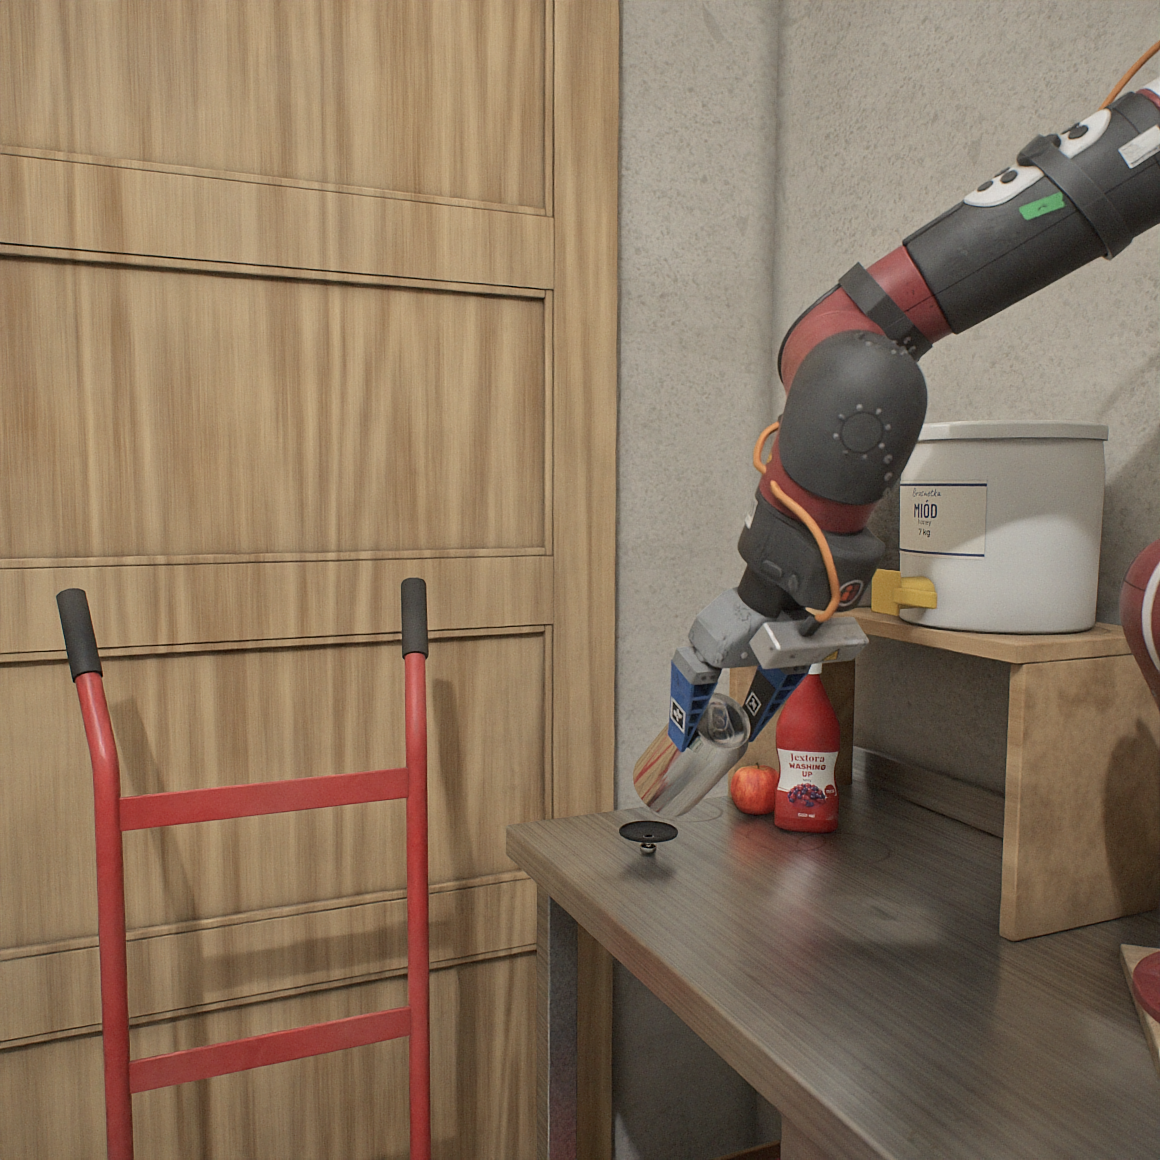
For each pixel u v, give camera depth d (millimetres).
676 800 917
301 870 1436
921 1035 811
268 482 1376
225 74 1314
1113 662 1000
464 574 1480
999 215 765
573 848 1228
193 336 1325
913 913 1044
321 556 1401
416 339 1439
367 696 1453
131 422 1304
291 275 1356
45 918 1312
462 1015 1550
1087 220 747
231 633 1360
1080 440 1001
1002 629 1011
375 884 1480
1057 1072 761
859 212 1497
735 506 1704
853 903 1069
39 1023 1306
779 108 1665
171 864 1367
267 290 1356
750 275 1679
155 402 1313
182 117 1299
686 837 1268
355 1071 1491
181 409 1326
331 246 1370
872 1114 709
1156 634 719
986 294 787
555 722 1556
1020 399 1243
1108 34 1119
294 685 1411
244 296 1345
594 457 1546
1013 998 871
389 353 1426
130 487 1310
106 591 1296
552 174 1487
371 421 1424
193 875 1379
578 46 1483
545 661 1546
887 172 1441
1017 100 1233
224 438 1350
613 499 1564
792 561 750
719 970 919
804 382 718
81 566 1285
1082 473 1001
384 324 1420
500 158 1465
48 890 1310
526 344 1503
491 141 1458
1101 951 960
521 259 1476
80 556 1294
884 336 727
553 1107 1297
